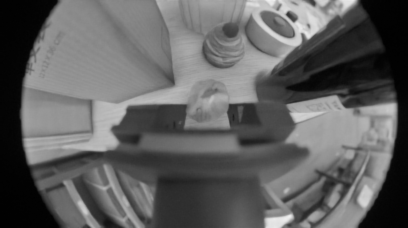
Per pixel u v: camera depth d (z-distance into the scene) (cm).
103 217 37.0
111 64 6.2
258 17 12.4
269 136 5.5
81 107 12.6
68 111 8.8
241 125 8.7
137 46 5.9
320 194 61.3
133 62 7.5
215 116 12.7
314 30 17.5
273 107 5.9
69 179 14.1
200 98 11.9
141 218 70.7
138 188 77.5
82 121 12.7
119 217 38.0
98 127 16.0
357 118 106.2
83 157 51.0
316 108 6.9
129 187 67.2
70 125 9.1
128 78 9.7
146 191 84.4
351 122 104.7
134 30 5.1
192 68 16.8
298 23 18.1
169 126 7.8
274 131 5.2
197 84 12.7
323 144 101.2
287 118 5.5
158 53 10.3
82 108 12.9
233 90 16.7
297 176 98.5
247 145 5.0
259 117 5.6
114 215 37.8
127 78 9.6
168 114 7.7
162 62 11.4
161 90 16.5
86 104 14.2
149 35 7.8
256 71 16.9
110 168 50.5
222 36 11.1
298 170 99.0
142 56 7.2
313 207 54.8
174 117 9.2
